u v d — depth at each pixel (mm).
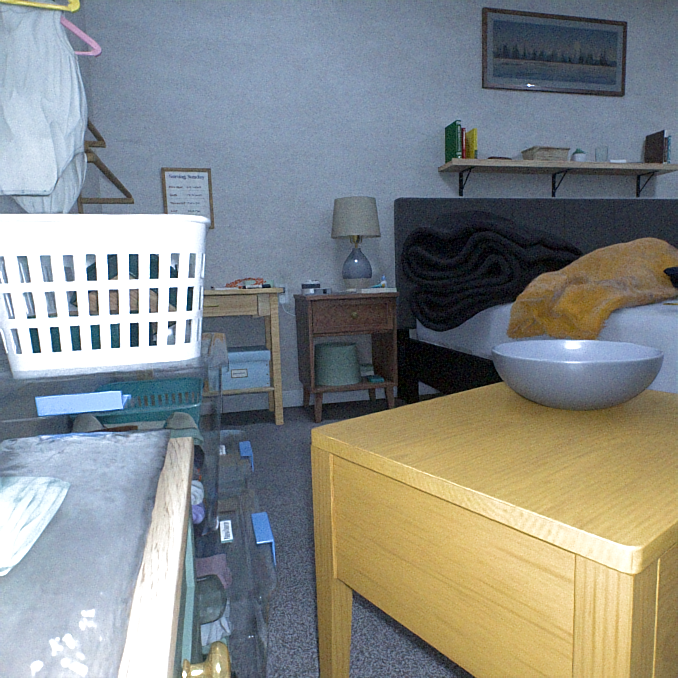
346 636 793
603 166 2959
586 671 450
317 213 2771
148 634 249
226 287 2487
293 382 2842
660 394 903
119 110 2484
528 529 479
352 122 2762
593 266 2035
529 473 567
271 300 2415
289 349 2816
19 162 929
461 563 561
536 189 3071
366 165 2806
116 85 2469
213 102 2583
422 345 2554
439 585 591
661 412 790
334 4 2672
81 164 1048
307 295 2406
